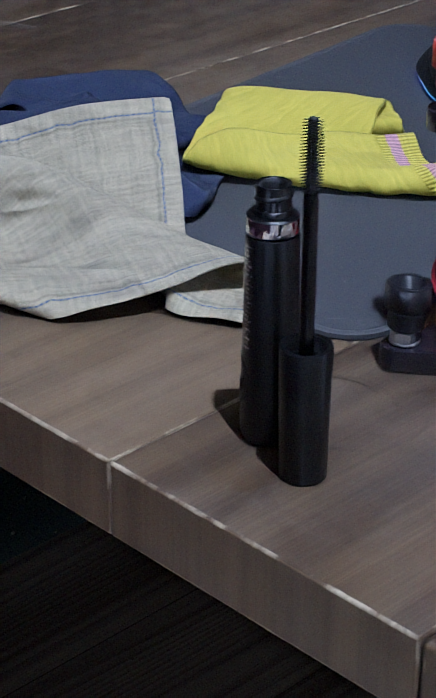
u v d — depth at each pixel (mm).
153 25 1092
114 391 682
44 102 880
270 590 591
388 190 837
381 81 990
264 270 610
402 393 680
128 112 840
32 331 727
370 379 690
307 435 610
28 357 707
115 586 1853
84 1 1137
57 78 919
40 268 764
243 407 641
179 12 1115
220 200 841
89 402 674
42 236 791
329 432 654
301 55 1039
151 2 1135
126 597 1835
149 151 827
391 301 682
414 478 625
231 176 867
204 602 1827
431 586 568
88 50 1049
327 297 748
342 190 845
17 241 795
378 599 561
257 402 635
